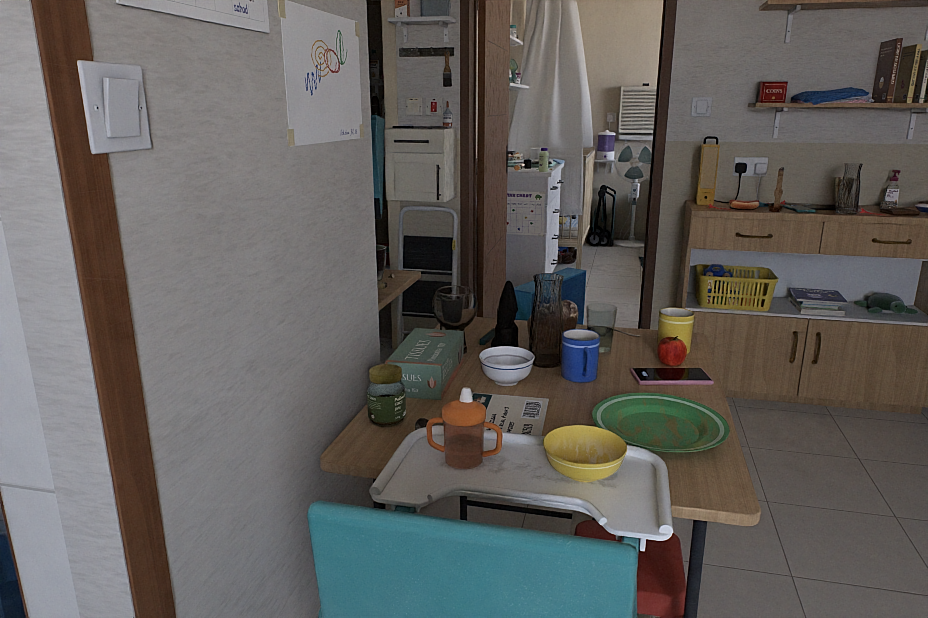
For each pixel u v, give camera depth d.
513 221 4.688
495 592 0.621
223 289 0.900
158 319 0.777
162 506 0.807
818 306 2.997
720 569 2.001
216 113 0.858
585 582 0.592
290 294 1.082
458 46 3.275
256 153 0.956
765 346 3.017
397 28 3.316
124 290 0.712
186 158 0.806
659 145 3.187
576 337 1.499
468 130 3.369
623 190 6.806
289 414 1.107
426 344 1.458
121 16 0.690
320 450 1.234
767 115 3.055
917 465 2.583
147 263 0.753
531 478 1.016
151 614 0.791
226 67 0.872
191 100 0.808
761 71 3.011
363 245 1.370
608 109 6.623
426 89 3.367
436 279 3.638
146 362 0.762
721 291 3.029
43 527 0.763
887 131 2.966
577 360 1.434
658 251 3.333
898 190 2.943
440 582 0.632
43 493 0.748
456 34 3.261
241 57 0.904
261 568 1.051
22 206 0.647
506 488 0.975
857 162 3.026
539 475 1.024
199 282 0.848
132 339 0.729
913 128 2.927
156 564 0.794
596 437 1.069
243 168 0.927
